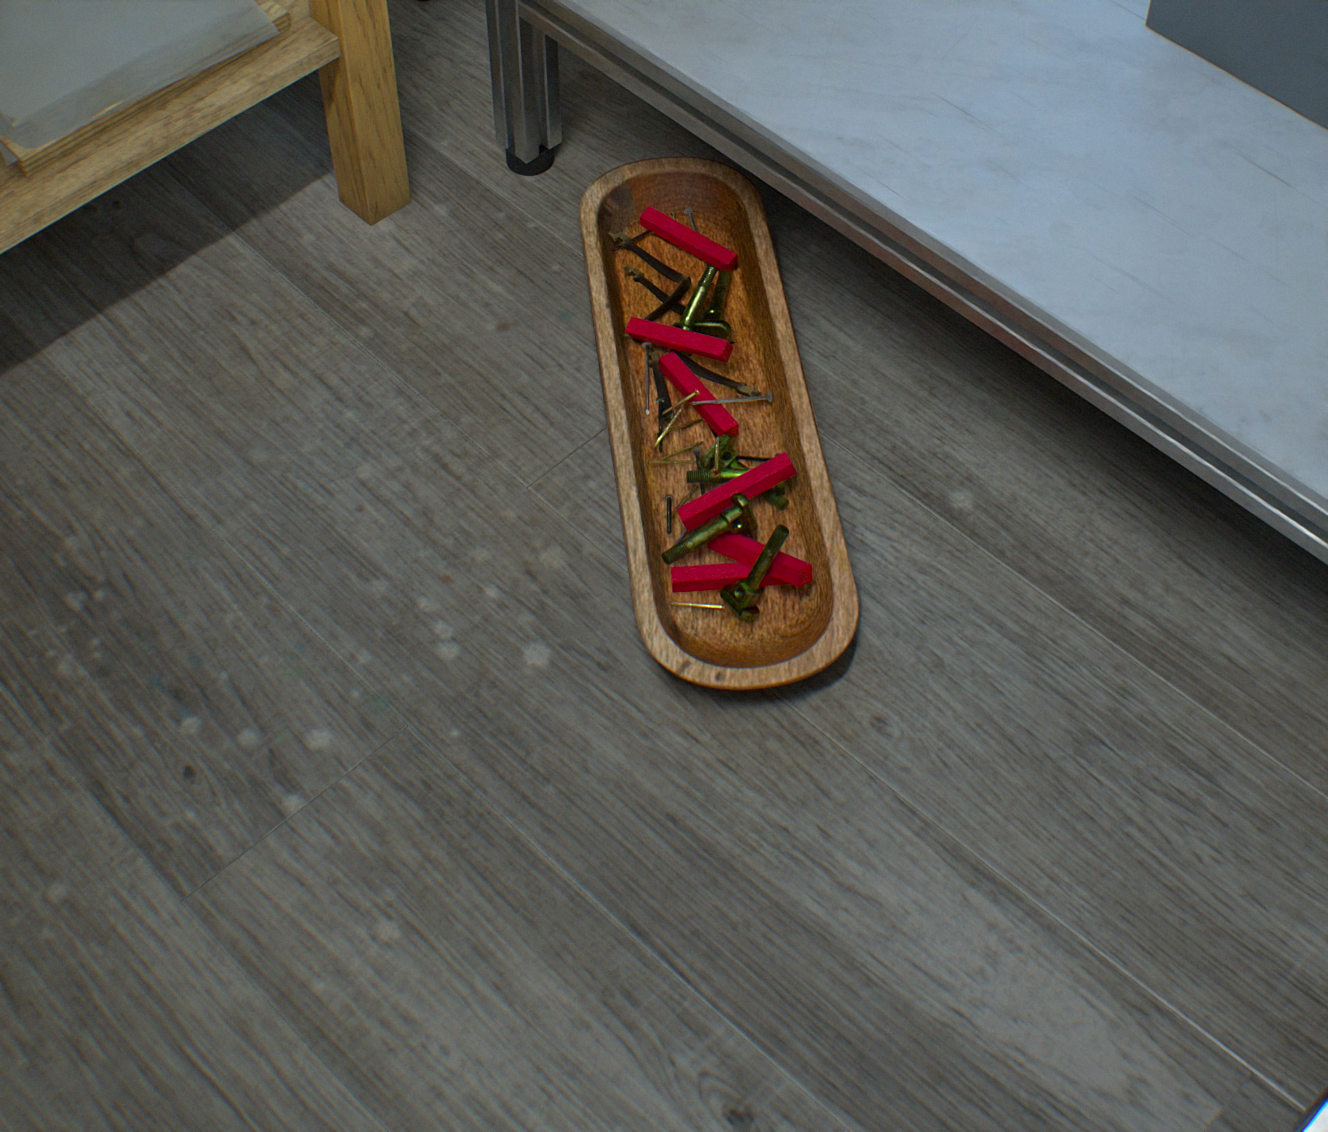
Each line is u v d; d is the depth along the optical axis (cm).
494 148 160.4
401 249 151.3
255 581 127.2
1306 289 117.1
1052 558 129.9
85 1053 101.5
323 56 139.1
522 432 137.6
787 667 117.2
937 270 123.2
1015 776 117.2
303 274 149.0
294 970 106.3
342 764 116.9
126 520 130.6
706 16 136.4
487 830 113.8
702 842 113.5
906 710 120.8
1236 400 110.2
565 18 139.7
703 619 122.8
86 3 138.3
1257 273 118.1
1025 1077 102.2
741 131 130.2
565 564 129.0
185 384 140.2
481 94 165.6
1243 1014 104.8
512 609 126.2
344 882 110.8
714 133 132.9
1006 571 129.1
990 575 128.8
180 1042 102.4
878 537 131.2
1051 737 119.3
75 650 122.4
